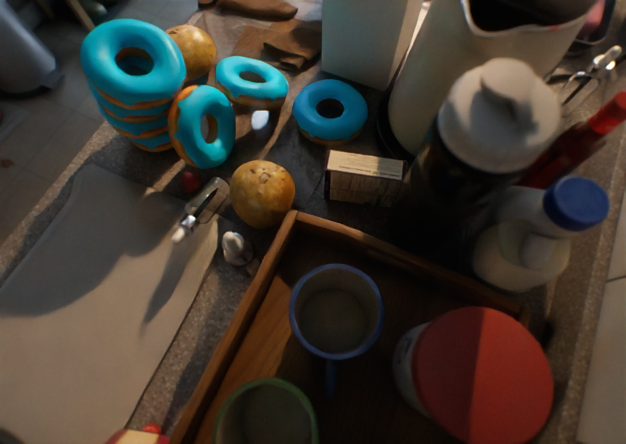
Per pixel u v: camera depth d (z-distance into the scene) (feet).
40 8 5.749
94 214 1.429
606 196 0.856
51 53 5.464
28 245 1.411
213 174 1.519
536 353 0.851
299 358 1.230
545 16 0.864
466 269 1.210
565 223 0.857
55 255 1.367
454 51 1.001
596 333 1.085
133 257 1.372
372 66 1.549
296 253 1.363
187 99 1.255
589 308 1.121
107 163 1.541
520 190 1.039
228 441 0.971
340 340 1.232
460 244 1.318
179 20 5.929
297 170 1.515
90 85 1.243
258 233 1.424
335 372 0.974
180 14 5.978
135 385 1.215
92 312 1.299
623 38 1.714
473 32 0.870
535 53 0.937
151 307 1.305
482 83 0.680
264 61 1.719
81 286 1.333
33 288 1.326
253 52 1.739
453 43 0.991
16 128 5.183
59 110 5.293
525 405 0.811
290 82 1.682
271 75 1.543
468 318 0.880
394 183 1.258
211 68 1.715
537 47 0.922
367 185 1.302
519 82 0.672
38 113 5.275
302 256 1.359
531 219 0.945
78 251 1.379
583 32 1.679
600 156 1.433
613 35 1.783
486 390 0.822
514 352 0.851
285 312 1.286
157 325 1.282
